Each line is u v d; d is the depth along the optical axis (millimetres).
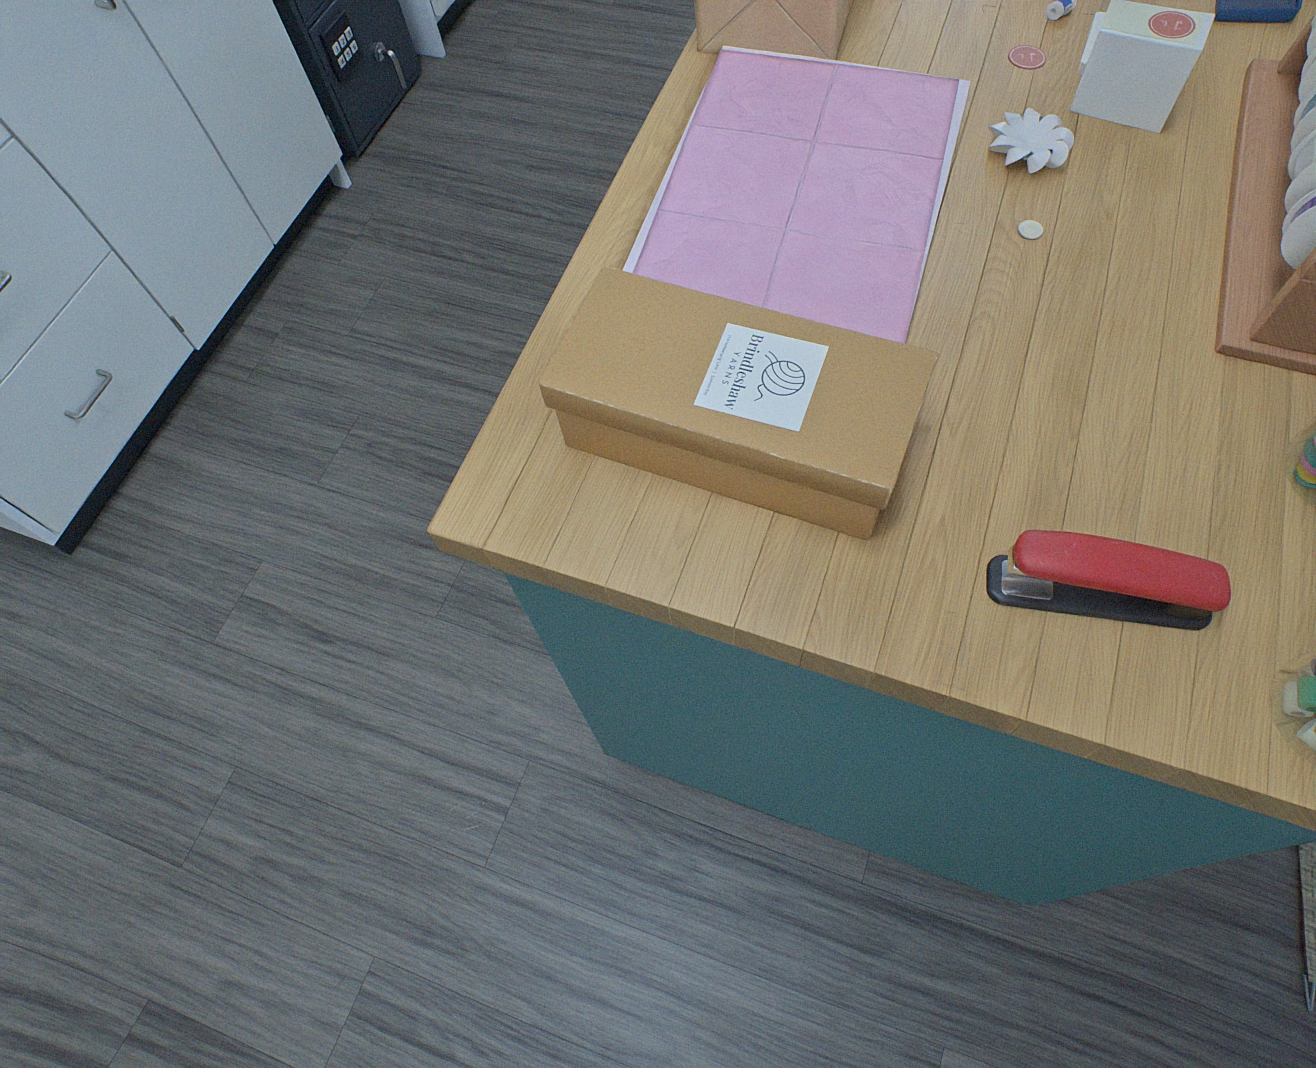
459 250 2078
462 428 1842
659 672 891
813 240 782
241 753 1550
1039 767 732
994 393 707
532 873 1427
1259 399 689
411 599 1667
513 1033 1322
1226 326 706
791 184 816
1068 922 1341
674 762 1280
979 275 764
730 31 902
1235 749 568
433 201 2160
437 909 1411
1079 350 721
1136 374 707
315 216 2163
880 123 845
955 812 958
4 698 1627
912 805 998
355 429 1859
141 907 1439
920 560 645
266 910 1426
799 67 891
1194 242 767
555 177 2171
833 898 1381
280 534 1752
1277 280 724
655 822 1451
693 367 630
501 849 1447
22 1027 1377
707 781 1317
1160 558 577
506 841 1453
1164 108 809
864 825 1188
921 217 786
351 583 1691
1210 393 694
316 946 1396
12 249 1420
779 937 1360
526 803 1479
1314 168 663
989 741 719
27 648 1672
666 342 642
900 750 829
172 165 1663
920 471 679
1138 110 821
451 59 2414
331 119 2144
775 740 963
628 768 1494
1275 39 878
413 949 1385
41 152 1423
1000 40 908
